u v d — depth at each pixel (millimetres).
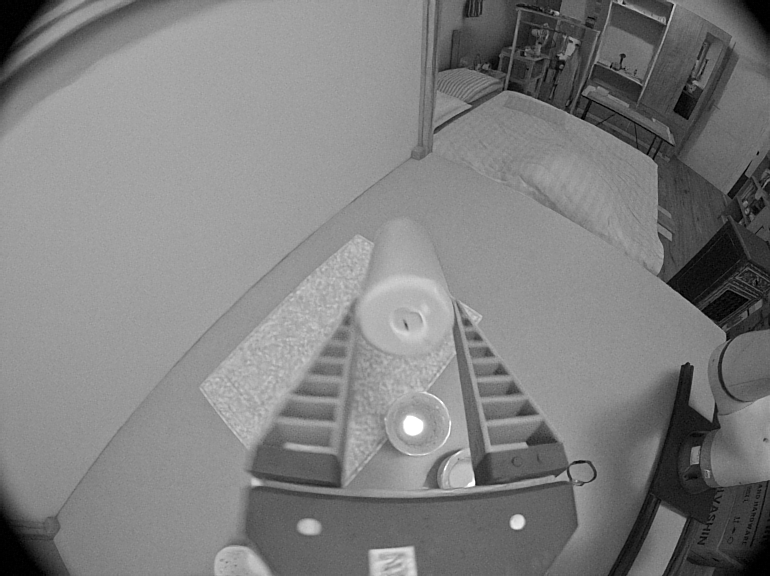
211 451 496
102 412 435
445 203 863
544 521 78
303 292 698
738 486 605
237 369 593
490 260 748
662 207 2199
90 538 317
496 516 82
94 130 241
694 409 461
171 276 491
